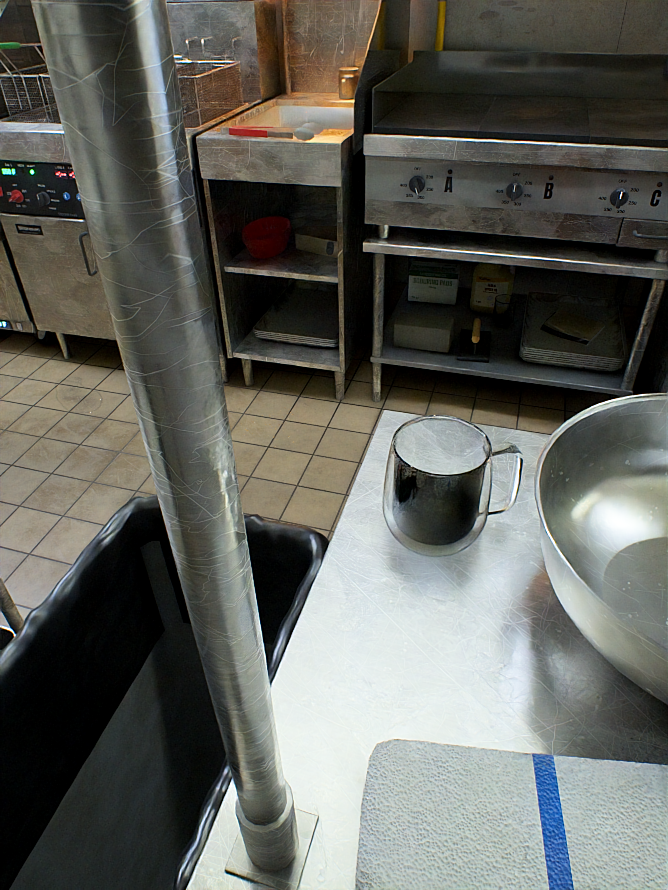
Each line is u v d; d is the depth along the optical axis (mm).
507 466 643
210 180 1928
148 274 142
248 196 2205
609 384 2026
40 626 652
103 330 2383
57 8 112
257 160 1822
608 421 544
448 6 2152
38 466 2070
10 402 2377
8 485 1998
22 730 655
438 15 2125
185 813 1076
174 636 941
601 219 1699
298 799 394
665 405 548
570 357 2070
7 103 2193
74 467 2061
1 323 2574
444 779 375
